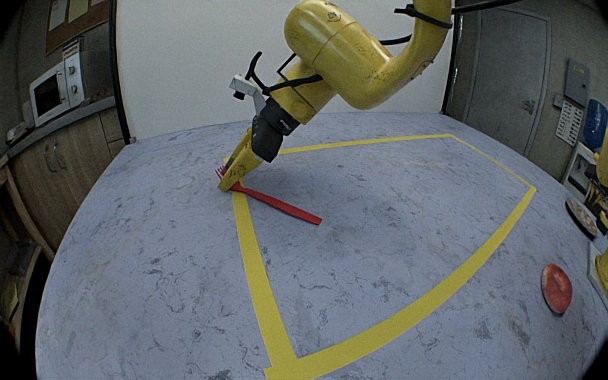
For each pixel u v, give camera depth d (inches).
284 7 20.23
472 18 54.80
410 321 6.39
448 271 8.23
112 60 14.37
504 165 19.55
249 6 18.75
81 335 3.23
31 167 14.02
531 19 28.58
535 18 26.48
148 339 4.79
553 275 5.22
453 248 9.44
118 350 3.77
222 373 4.55
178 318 5.98
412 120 31.36
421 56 4.99
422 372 4.47
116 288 6.12
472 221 11.19
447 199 13.28
